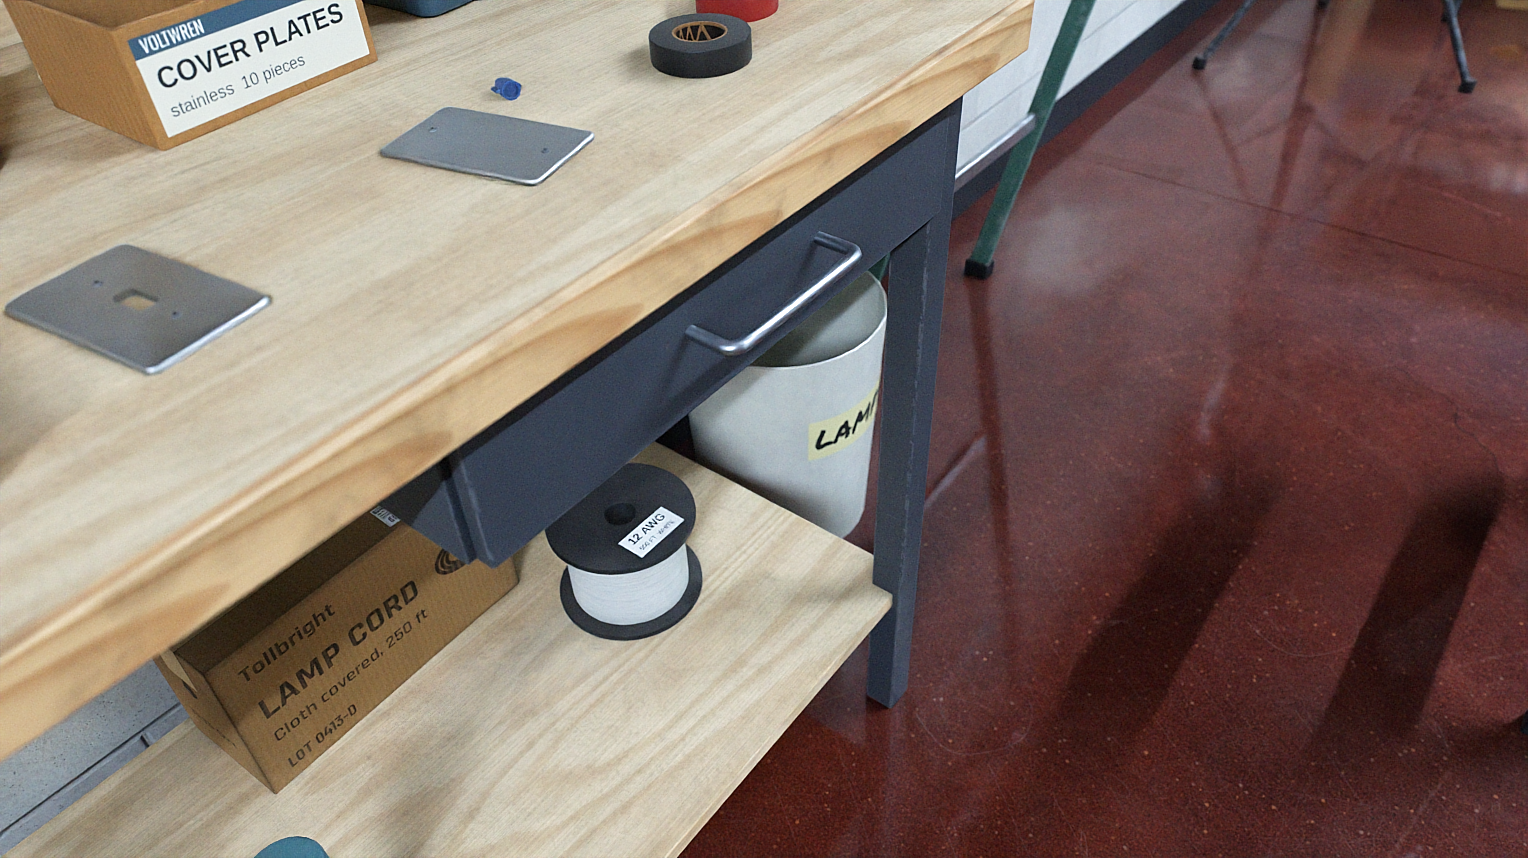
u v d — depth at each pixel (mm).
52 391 487
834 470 1505
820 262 776
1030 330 2018
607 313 558
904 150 812
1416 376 1875
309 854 821
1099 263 2185
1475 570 1541
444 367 491
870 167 781
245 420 467
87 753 1127
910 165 829
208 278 548
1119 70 2805
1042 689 1411
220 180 639
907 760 1338
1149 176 2453
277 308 533
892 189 821
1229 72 2866
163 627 418
